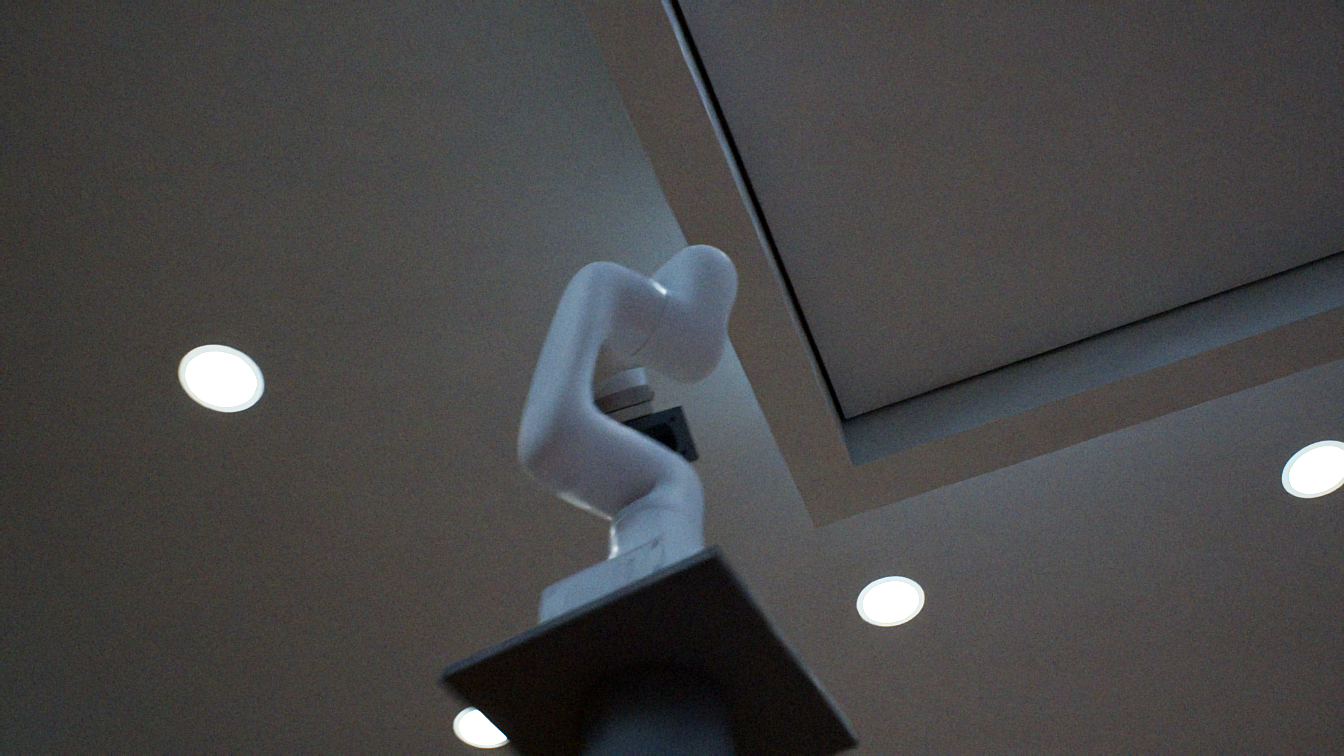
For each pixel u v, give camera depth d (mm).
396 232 2882
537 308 3019
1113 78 2364
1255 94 2396
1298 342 2527
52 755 3882
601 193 2849
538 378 983
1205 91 2388
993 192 2493
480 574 3520
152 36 2592
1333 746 4151
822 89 2350
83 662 3651
